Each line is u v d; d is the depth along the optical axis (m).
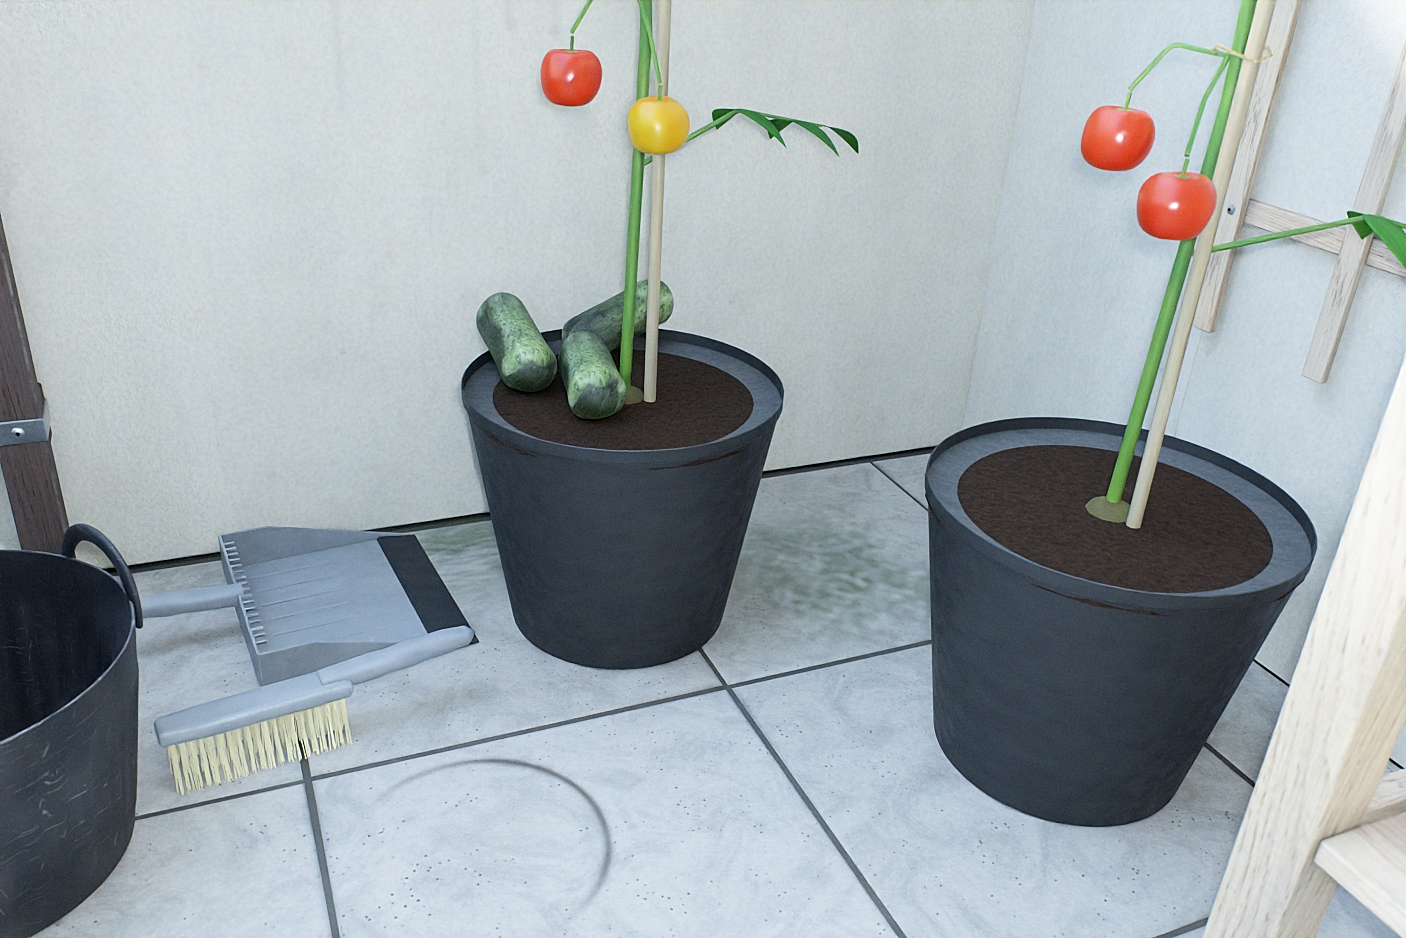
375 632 1.212
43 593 0.974
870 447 1.656
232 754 1.010
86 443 1.228
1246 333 1.216
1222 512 1.014
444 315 1.322
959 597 0.976
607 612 1.136
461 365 1.356
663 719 1.122
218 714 0.999
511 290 1.340
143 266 1.174
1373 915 0.949
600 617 1.141
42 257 1.135
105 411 1.222
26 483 1.170
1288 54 1.127
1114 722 0.940
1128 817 1.018
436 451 1.392
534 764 1.055
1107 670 0.909
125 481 1.262
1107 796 0.994
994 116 1.495
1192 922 0.935
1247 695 1.205
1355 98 1.069
